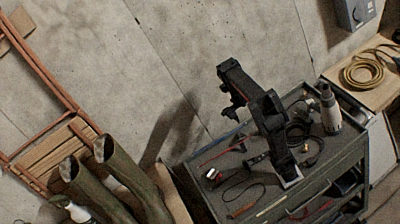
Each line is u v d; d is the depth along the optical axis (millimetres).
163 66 1231
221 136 1456
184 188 1622
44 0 930
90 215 1253
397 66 1340
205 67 1303
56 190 1282
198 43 1234
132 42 1134
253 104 865
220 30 1238
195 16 1169
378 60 1446
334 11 1393
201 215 1638
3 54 942
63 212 1425
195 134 1469
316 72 1553
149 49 1173
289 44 1398
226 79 1038
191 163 1451
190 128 1440
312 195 1203
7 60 978
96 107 1214
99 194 1134
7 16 892
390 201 1673
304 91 1453
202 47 1250
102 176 1336
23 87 1054
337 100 1734
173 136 1428
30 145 1182
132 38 1125
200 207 1676
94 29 1054
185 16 1155
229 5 1194
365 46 1554
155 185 1288
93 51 1095
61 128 1142
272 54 1392
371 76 1402
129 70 1187
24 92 1065
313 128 1290
